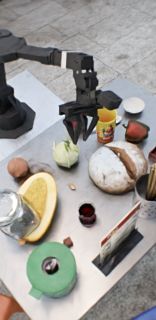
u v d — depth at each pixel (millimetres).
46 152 1156
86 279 880
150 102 1264
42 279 775
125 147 1043
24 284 884
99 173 1007
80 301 846
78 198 1032
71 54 760
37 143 1185
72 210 1009
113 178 988
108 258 874
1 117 1220
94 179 1022
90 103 776
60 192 1051
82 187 1056
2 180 1098
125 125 1202
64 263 794
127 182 989
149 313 1005
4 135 1260
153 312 1005
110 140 1151
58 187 1063
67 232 966
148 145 1138
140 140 1135
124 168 992
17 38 943
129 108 1240
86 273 889
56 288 762
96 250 926
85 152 1142
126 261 900
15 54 890
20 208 807
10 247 952
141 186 974
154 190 870
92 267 898
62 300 851
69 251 815
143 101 1270
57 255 807
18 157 1074
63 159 1048
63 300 851
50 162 1128
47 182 982
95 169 1018
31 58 863
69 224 981
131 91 1310
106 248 801
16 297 865
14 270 910
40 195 964
